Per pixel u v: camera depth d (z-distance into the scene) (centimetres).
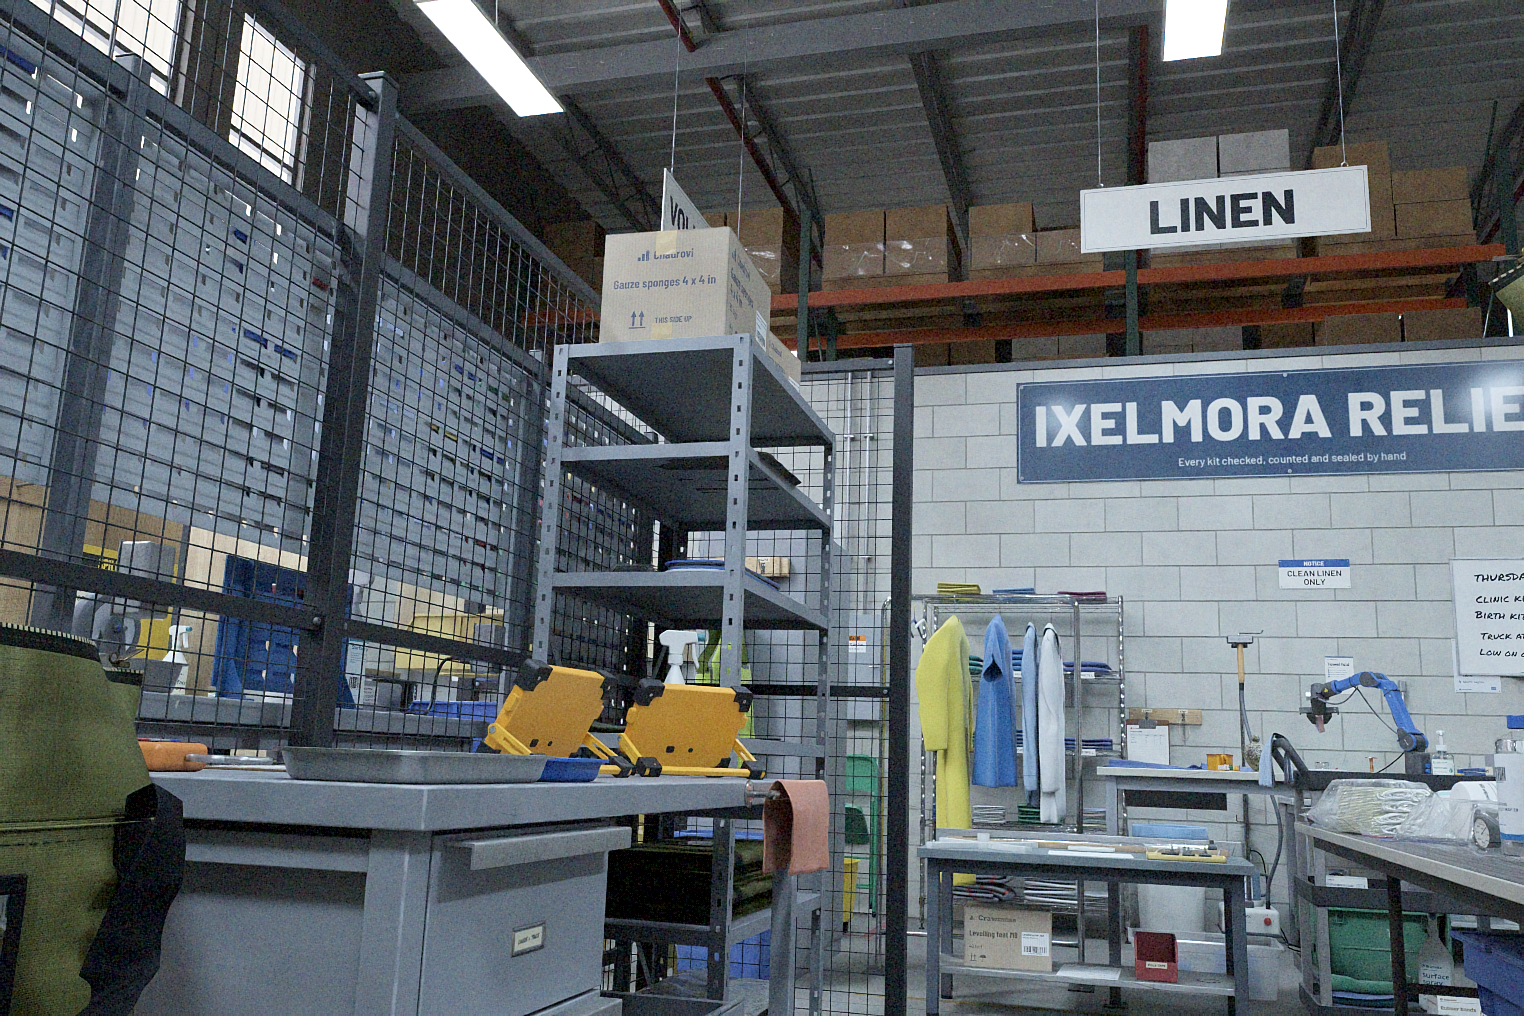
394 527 240.4
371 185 217.6
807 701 513.9
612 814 147.1
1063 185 1163.2
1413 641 664.1
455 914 117.1
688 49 859.1
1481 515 667.3
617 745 259.8
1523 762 158.1
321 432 210.3
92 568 158.3
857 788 717.2
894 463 348.2
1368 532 680.8
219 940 117.4
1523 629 650.3
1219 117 1033.9
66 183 166.7
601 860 149.9
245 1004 115.4
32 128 152.1
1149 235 511.6
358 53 877.5
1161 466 717.1
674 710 219.1
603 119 1072.4
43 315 163.4
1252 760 465.1
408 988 109.2
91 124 161.0
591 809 141.3
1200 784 464.5
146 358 180.9
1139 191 516.4
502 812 121.1
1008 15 803.0
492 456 279.8
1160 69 966.8
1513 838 157.7
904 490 345.9
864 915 709.0
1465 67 943.4
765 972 464.9
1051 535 727.1
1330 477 691.7
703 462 284.9
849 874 619.3
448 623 289.7
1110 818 469.9
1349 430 693.2
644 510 332.3
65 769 90.3
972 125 1060.8
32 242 161.3
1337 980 371.0
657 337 281.2
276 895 116.8
